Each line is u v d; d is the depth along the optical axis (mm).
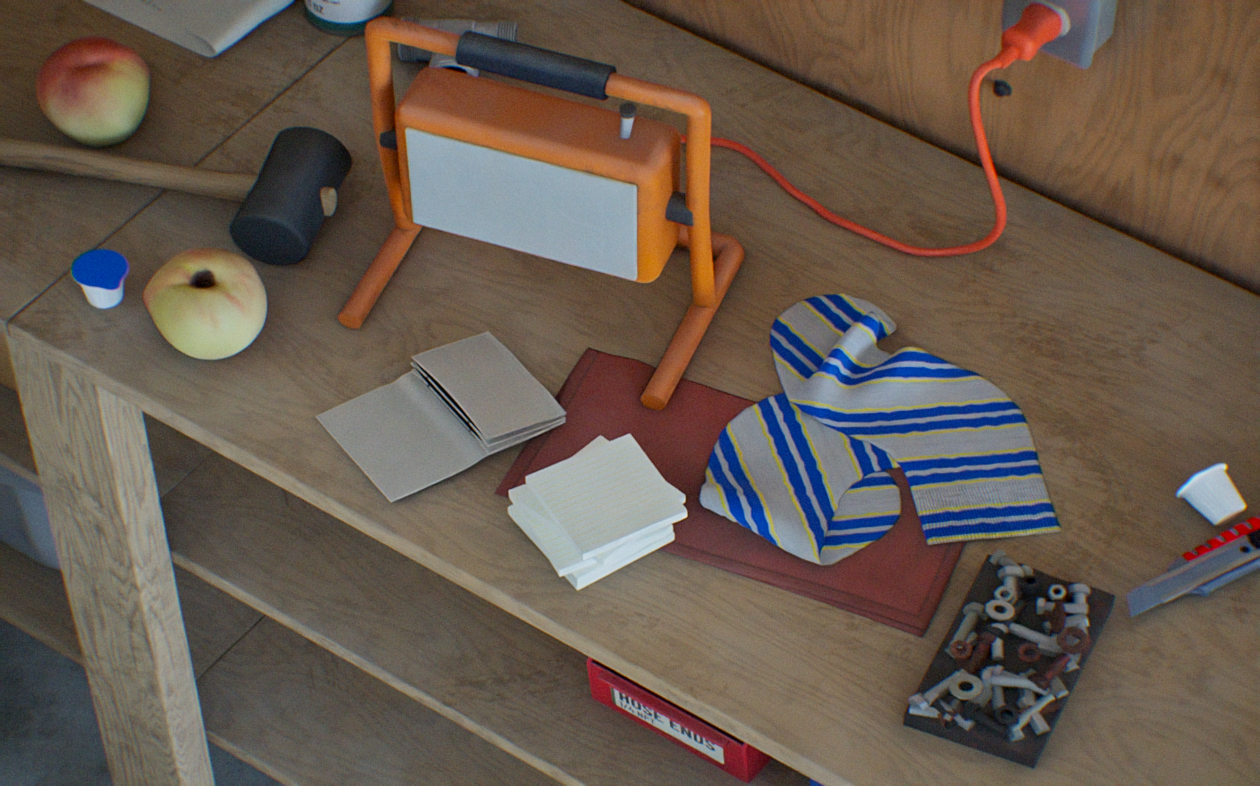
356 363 2402
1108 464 2339
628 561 2284
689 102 2219
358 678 2970
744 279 2450
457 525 2309
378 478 2328
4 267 2463
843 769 2181
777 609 2262
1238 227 2417
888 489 2320
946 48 2468
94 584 2749
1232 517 2303
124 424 2546
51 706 3311
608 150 2268
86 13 2631
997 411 2367
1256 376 2388
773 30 2572
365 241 2477
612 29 2616
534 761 2592
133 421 2555
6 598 3029
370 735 2932
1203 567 2269
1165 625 2251
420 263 2462
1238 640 2243
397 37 2266
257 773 3259
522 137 2278
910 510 2312
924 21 2461
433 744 2925
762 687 2222
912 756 2187
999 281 2447
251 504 2746
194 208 2499
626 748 2592
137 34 2616
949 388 2379
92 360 2406
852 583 2272
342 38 2612
